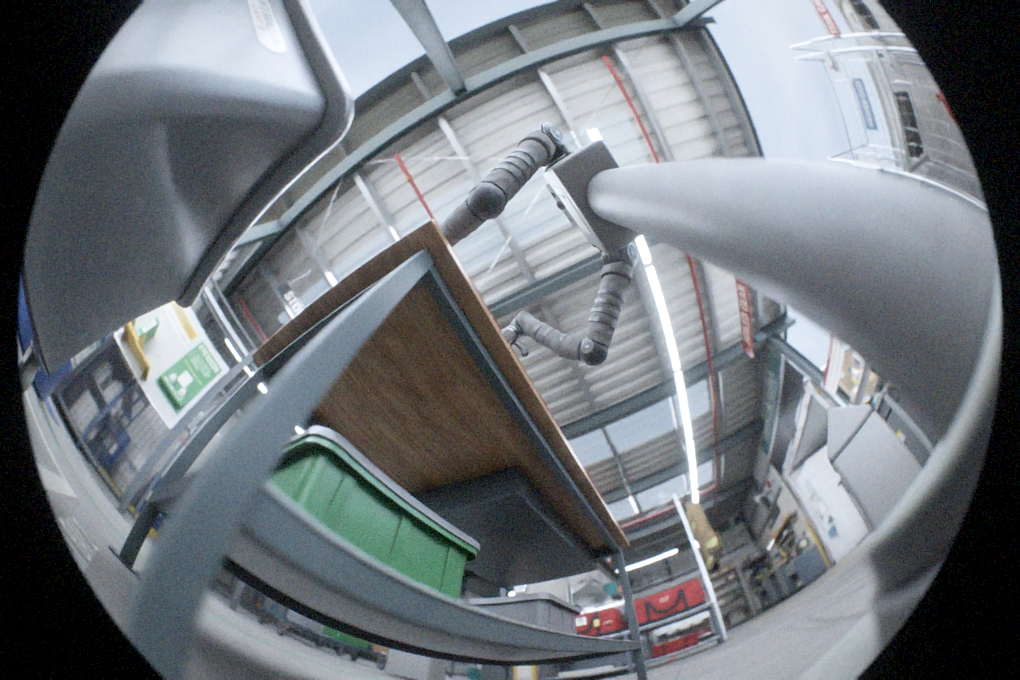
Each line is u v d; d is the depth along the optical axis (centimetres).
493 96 287.6
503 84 279.5
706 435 524.0
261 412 17.0
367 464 47.9
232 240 47.8
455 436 91.3
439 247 66.2
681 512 256.4
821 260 13.2
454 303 69.0
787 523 363.7
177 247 33.9
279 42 24.2
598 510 112.7
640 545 749.4
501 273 380.9
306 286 387.4
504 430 90.0
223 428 364.5
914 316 5.4
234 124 22.6
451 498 96.2
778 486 408.0
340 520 39.0
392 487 50.1
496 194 70.1
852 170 9.9
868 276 9.0
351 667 88.4
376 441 93.6
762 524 542.3
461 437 91.5
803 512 314.7
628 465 549.3
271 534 13.1
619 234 84.4
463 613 23.9
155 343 129.1
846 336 12.5
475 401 85.0
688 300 394.8
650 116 281.3
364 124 294.1
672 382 427.9
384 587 18.5
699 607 148.2
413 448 94.4
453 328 69.5
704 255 32.3
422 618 19.3
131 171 11.1
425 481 102.6
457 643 46.9
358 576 17.2
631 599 99.5
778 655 15.7
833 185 11.3
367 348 77.6
